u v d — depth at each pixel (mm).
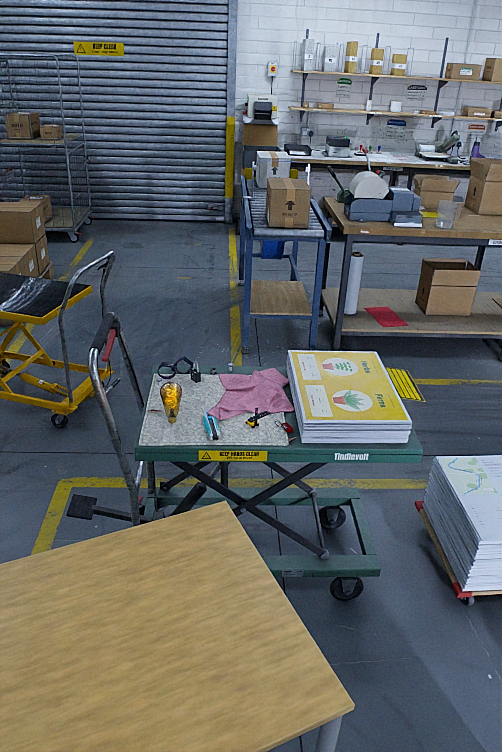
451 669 1875
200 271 5153
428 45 5832
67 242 5759
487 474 2182
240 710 1017
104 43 5656
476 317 3929
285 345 3924
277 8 5620
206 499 2280
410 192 3411
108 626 1157
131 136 6106
